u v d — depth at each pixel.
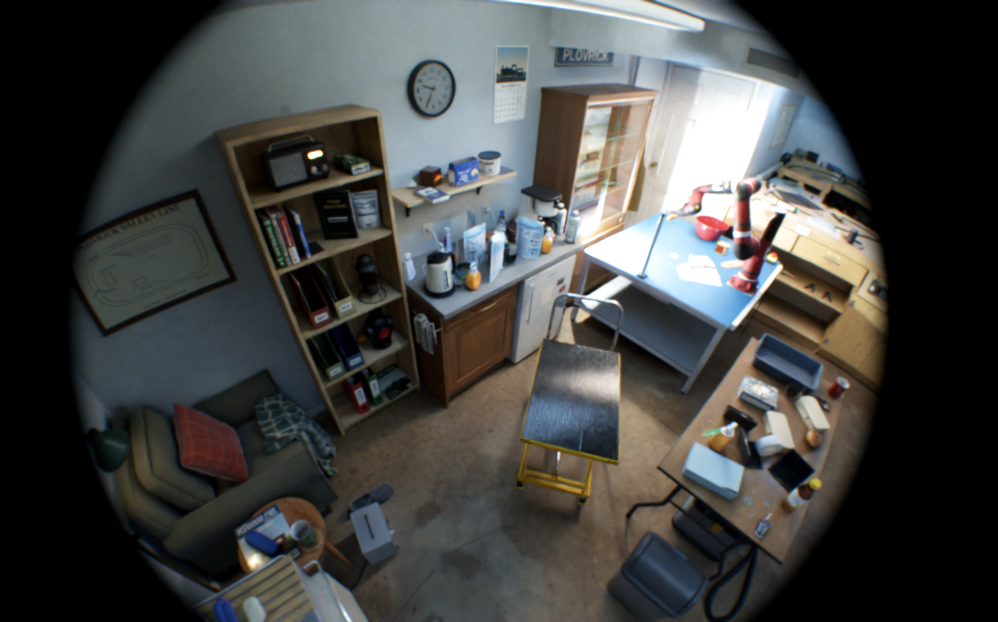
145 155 1.160
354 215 1.679
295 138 1.354
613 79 2.703
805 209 2.889
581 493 1.931
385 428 2.397
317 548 1.339
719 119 2.986
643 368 2.830
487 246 2.344
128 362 1.473
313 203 1.712
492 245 1.971
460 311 1.976
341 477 2.127
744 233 2.128
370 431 2.377
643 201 3.948
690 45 1.544
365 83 1.585
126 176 1.145
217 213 1.460
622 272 2.611
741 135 2.894
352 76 1.530
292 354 2.101
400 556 1.801
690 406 2.545
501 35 1.889
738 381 1.780
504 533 1.903
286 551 1.321
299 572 1.037
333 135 1.604
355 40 1.450
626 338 3.092
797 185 3.836
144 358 1.522
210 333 1.700
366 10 1.404
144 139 1.129
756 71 1.380
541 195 2.309
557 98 2.238
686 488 1.361
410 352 2.402
